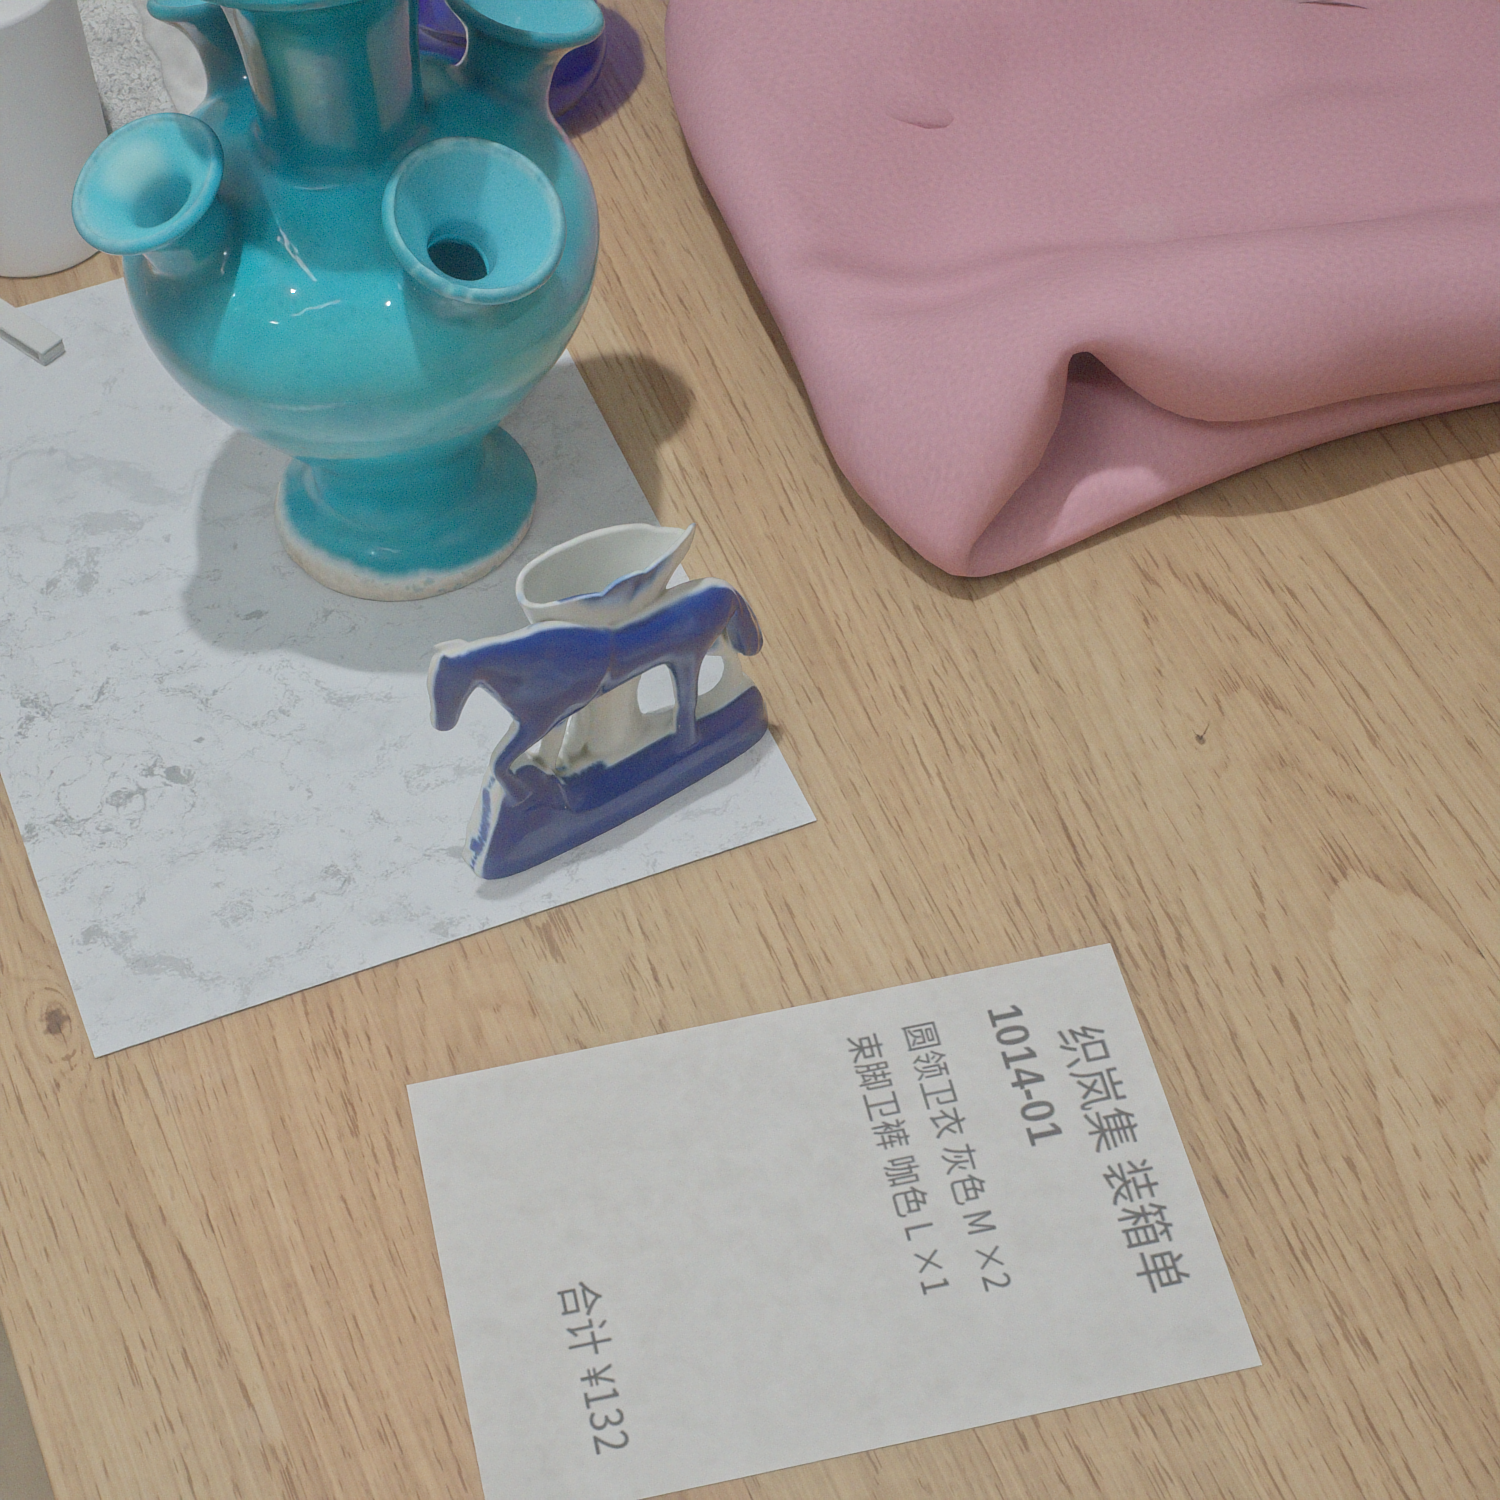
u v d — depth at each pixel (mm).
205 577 1180
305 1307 995
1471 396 1192
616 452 1209
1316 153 1277
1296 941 1061
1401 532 1169
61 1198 1022
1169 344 1122
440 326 1053
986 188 1260
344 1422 970
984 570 1155
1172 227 1248
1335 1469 946
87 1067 1053
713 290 1262
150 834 1109
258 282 1053
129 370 1248
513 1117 1033
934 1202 1007
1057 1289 986
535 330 1073
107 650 1161
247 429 1086
